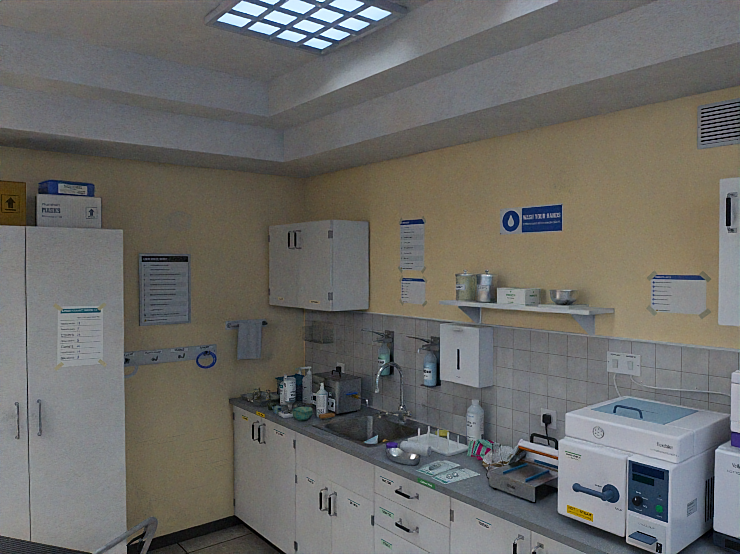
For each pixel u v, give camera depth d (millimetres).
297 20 2432
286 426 3370
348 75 2731
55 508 2827
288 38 2662
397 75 2596
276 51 2844
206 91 3091
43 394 2789
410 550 2597
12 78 2611
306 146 3462
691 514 1840
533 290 2651
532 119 2581
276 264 4045
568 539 1940
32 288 2754
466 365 2952
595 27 2013
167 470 3733
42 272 2780
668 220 2277
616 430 1926
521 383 2824
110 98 2941
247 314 4075
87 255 2905
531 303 2645
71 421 2869
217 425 3945
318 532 3177
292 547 3395
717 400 2137
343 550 2997
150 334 3654
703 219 2176
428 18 2313
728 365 2107
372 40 2589
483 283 2823
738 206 1802
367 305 3726
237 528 3986
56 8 2347
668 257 2279
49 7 2337
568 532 1975
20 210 2812
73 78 2684
